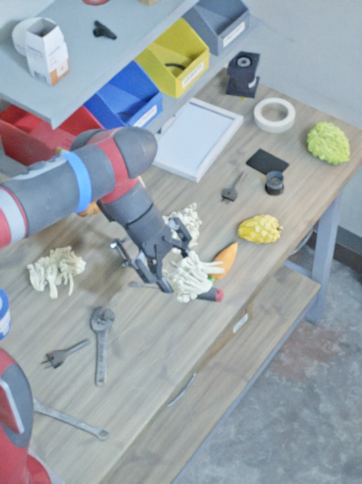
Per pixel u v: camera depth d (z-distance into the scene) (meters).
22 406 1.590
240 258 2.213
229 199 2.324
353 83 2.669
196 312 2.117
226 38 2.294
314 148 2.375
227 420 2.910
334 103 2.772
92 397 1.985
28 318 2.120
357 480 2.771
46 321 2.114
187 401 2.682
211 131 2.465
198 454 2.656
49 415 1.953
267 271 2.186
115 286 2.171
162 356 2.045
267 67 2.849
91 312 2.126
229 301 2.134
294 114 2.487
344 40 2.580
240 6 2.334
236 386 2.708
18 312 2.132
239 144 2.456
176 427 2.630
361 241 3.139
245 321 2.829
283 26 2.689
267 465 2.810
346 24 2.536
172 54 2.310
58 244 2.257
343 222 3.131
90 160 1.446
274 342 2.801
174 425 2.634
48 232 2.282
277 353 3.061
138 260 1.687
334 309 3.166
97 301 2.145
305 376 3.003
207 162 2.388
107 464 1.885
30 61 1.829
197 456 2.656
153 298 2.146
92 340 2.077
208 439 2.672
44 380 2.015
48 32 1.830
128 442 1.915
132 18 1.982
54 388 2.002
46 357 2.052
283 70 2.813
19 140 2.018
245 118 2.519
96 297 2.152
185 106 2.529
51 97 1.829
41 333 2.093
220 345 2.768
